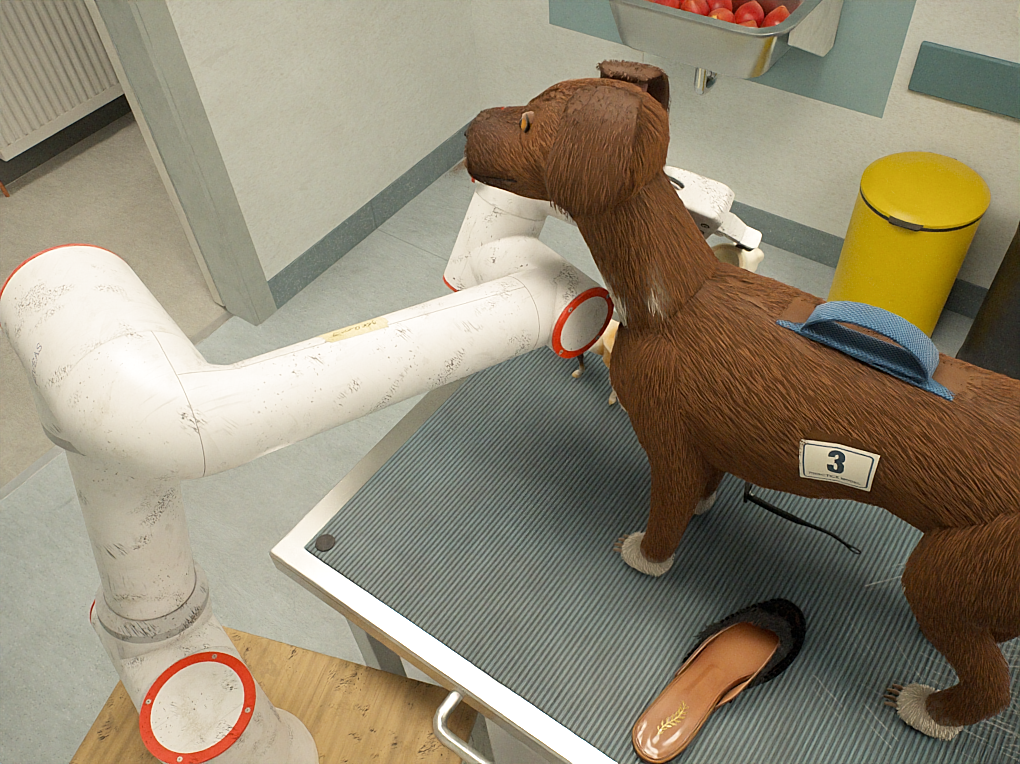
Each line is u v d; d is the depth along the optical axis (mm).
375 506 1123
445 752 1053
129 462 644
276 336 2562
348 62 2456
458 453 1171
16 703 1880
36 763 1794
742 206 2659
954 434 660
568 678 961
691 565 1041
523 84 2873
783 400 720
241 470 2251
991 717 907
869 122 2252
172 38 1975
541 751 934
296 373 686
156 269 2793
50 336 668
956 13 1965
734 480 1116
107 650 976
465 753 938
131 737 1088
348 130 2569
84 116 3281
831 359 700
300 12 2246
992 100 2022
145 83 2041
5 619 2013
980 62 1985
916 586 751
